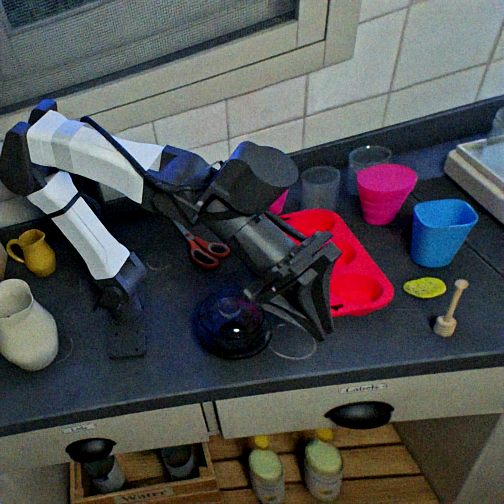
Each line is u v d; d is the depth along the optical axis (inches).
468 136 37.97
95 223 28.26
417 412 30.72
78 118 36.03
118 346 31.74
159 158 22.00
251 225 20.61
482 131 37.73
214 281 34.15
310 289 19.46
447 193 34.22
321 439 40.30
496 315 26.80
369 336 27.70
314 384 27.55
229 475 50.87
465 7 32.49
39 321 30.53
